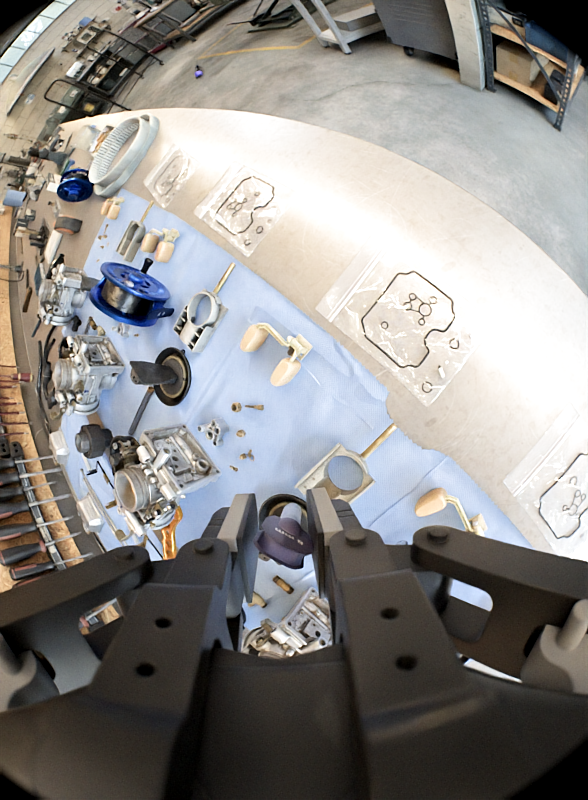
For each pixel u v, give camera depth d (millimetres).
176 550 387
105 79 2150
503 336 179
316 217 247
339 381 251
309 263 256
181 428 333
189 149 328
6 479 432
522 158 605
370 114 918
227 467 321
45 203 784
